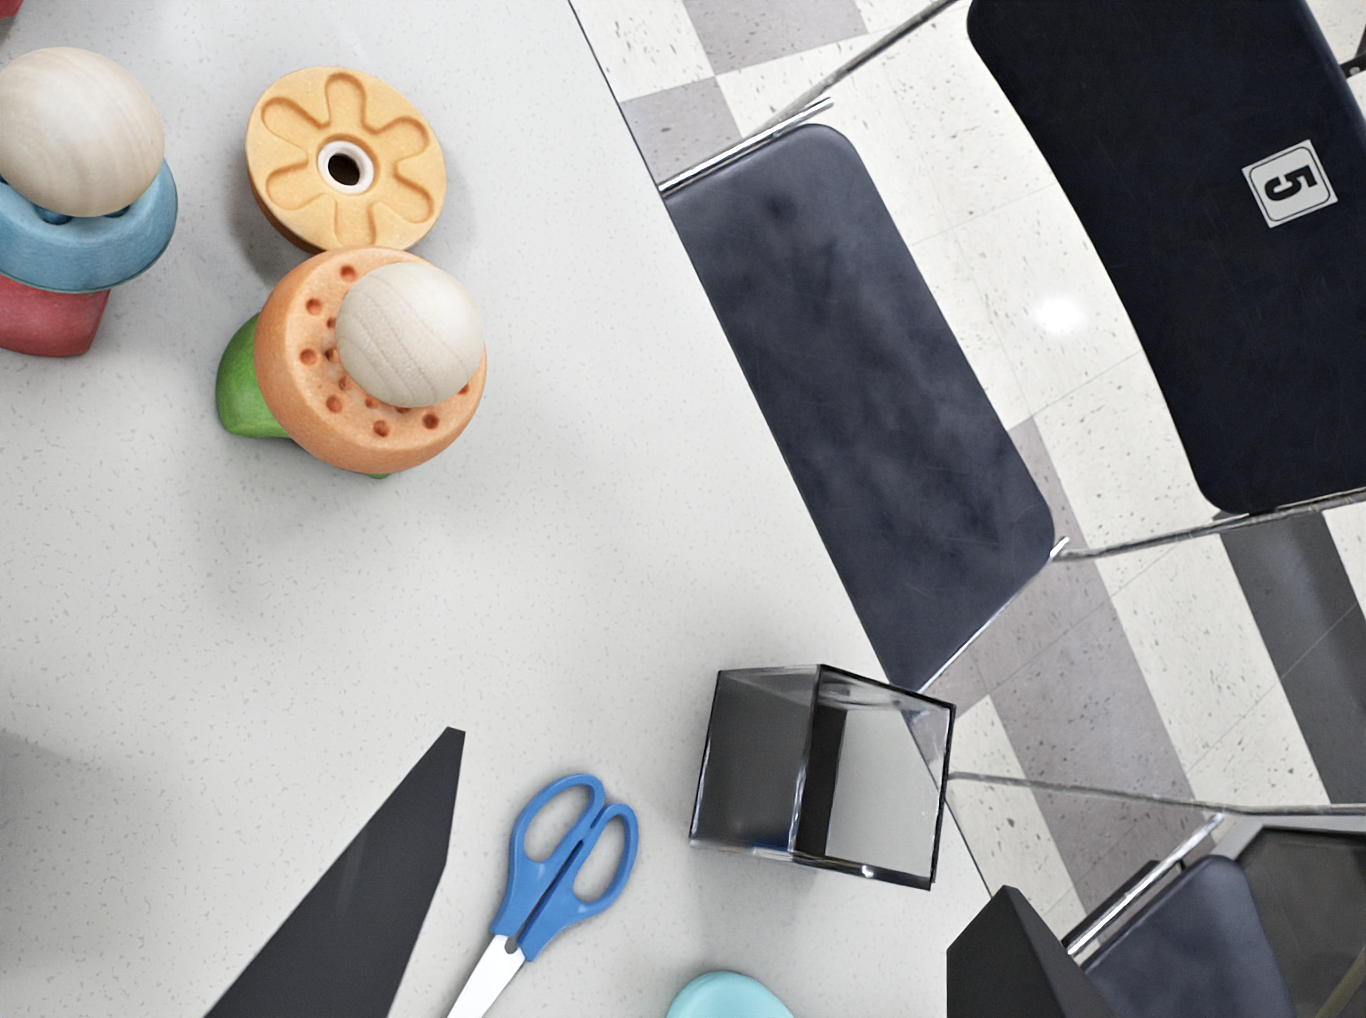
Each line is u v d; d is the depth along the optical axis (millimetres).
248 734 441
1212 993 1149
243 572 449
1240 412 990
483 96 534
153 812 420
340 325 376
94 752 413
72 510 421
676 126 1525
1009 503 1097
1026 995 97
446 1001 465
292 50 490
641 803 523
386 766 466
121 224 367
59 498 419
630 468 545
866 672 601
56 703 410
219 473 449
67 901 403
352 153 482
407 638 478
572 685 514
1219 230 941
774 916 550
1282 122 876
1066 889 1687
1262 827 1853
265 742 444
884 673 608
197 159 463
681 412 565
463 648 490
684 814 533
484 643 495
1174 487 1956
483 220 525
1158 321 1005
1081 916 1695
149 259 387
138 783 419
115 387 435
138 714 423
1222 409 999
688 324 575
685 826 533
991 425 1097
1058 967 97
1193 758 1877
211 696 436
